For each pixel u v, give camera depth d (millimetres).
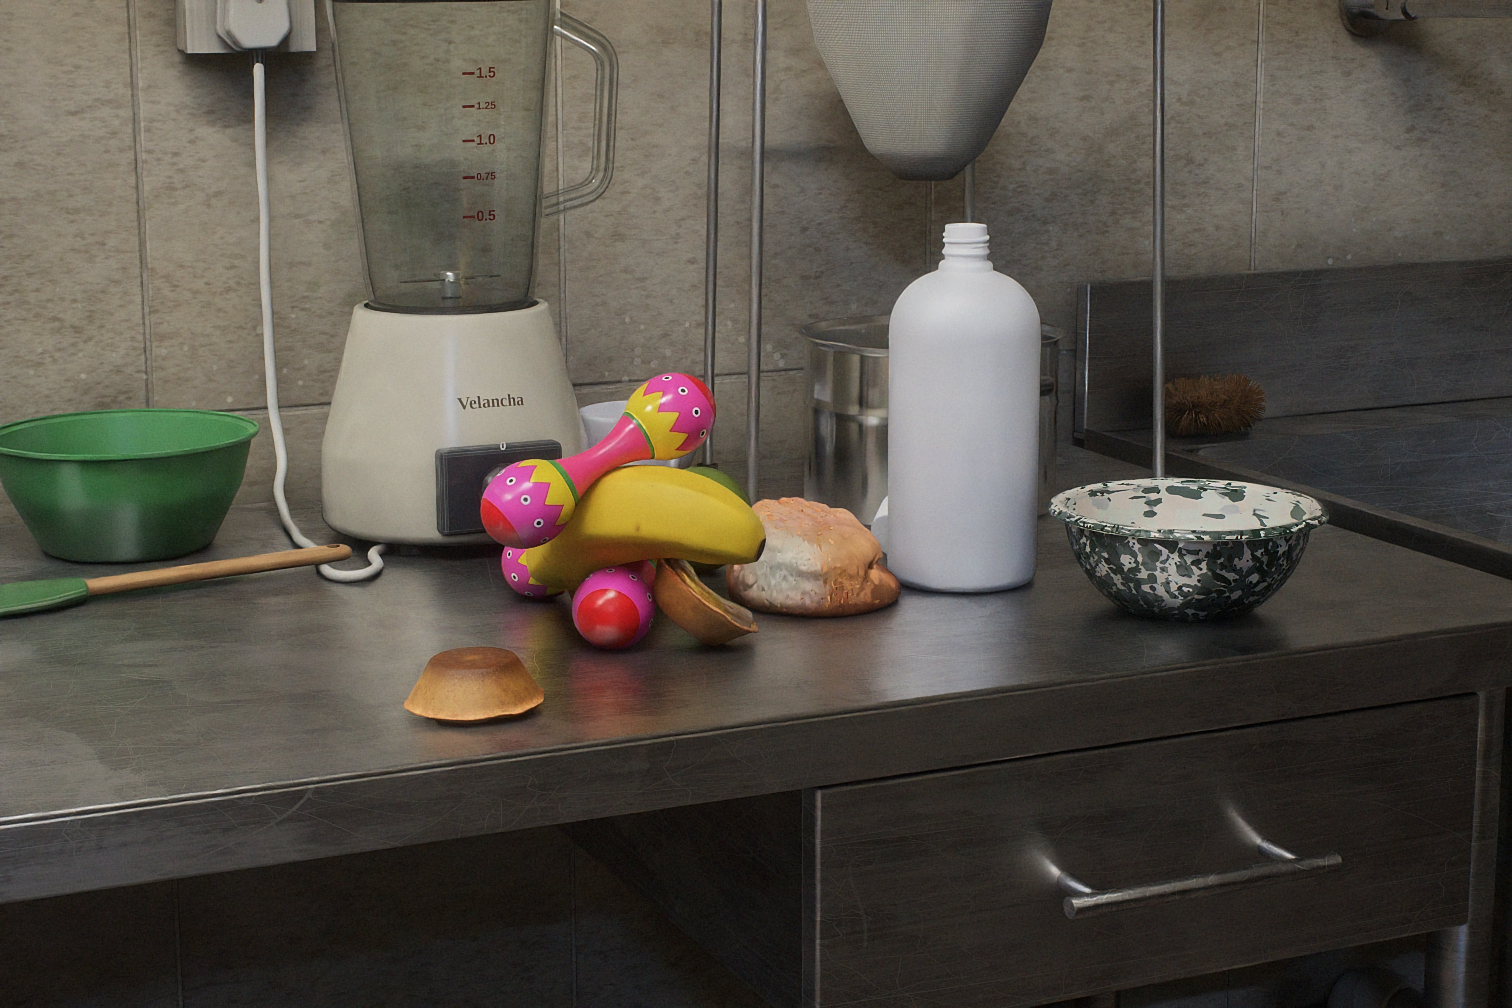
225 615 1506
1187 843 1428
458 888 1960
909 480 1548
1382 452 2107
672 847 1520
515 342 1652
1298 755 1449
